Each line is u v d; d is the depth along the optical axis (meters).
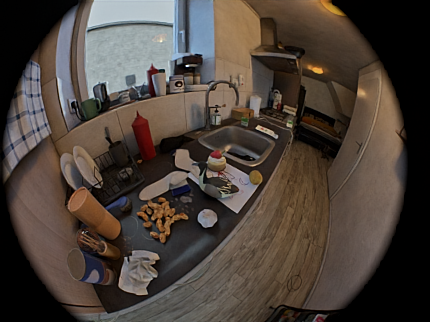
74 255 0.071
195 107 0.721
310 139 2.466
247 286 0.561
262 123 0.971
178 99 0.605
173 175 0.401
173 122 0.658
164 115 0.593
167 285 0.146
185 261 0.201
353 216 0.398
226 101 0.917
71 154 0.282
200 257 0.211
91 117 0.324
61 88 0.143
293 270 0.561
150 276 0.152
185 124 0.730
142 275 0.141
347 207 0.574
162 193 0.364
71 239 0.126
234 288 0.565
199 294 0.533
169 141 0.561
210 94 0.756
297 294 0.314
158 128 0.603
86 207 0.144
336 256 0.327
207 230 0.269
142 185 0.393
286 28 0.571
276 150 0.583
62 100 0.171
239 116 0.994
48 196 0.104
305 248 0.706
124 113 0.427
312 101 2.999
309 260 0.572
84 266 0.067
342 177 0.917
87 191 0.162
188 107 0.682
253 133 0.765
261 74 1.153
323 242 0.657
